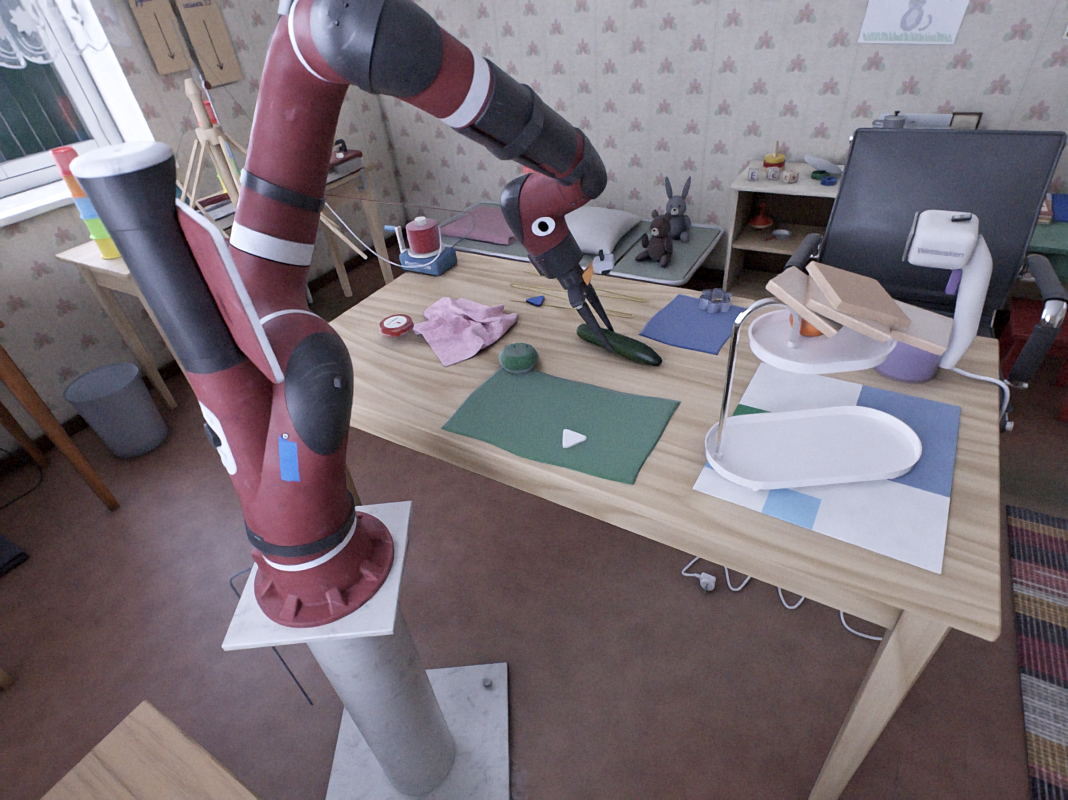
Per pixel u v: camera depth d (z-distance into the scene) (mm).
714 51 2421
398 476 2086
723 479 875
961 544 753
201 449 2319
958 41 2036
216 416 668
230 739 1424
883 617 795
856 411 932
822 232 2524
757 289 2684
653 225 2455
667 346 1172
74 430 2481
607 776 1280
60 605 1791
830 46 2220
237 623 842
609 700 1405
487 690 1440
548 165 850
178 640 1653
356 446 2239
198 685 1541
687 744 1314
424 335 1254
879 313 695
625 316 1275
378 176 3560
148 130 2456
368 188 2720
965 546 750
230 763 1381
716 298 1296
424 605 1660
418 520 1913
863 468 845
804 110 2377
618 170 2923
